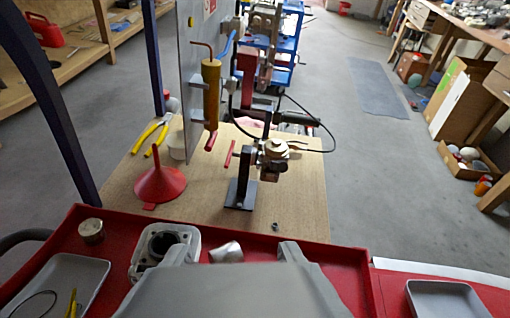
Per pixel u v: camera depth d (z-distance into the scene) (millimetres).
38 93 421
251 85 1254
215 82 423
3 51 2269
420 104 3053
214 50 554
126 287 458
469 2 3249
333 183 1937
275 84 2663
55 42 2439
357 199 1852
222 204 676
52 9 2716
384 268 572
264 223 651
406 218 1781
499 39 1968
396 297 515
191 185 709
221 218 646
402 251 1588
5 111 1775
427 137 2560
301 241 538
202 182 721
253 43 2436
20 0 2467
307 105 2714
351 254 551
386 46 4524
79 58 2381
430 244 1648
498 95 1899
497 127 2886
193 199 677
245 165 623
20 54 383
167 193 658
